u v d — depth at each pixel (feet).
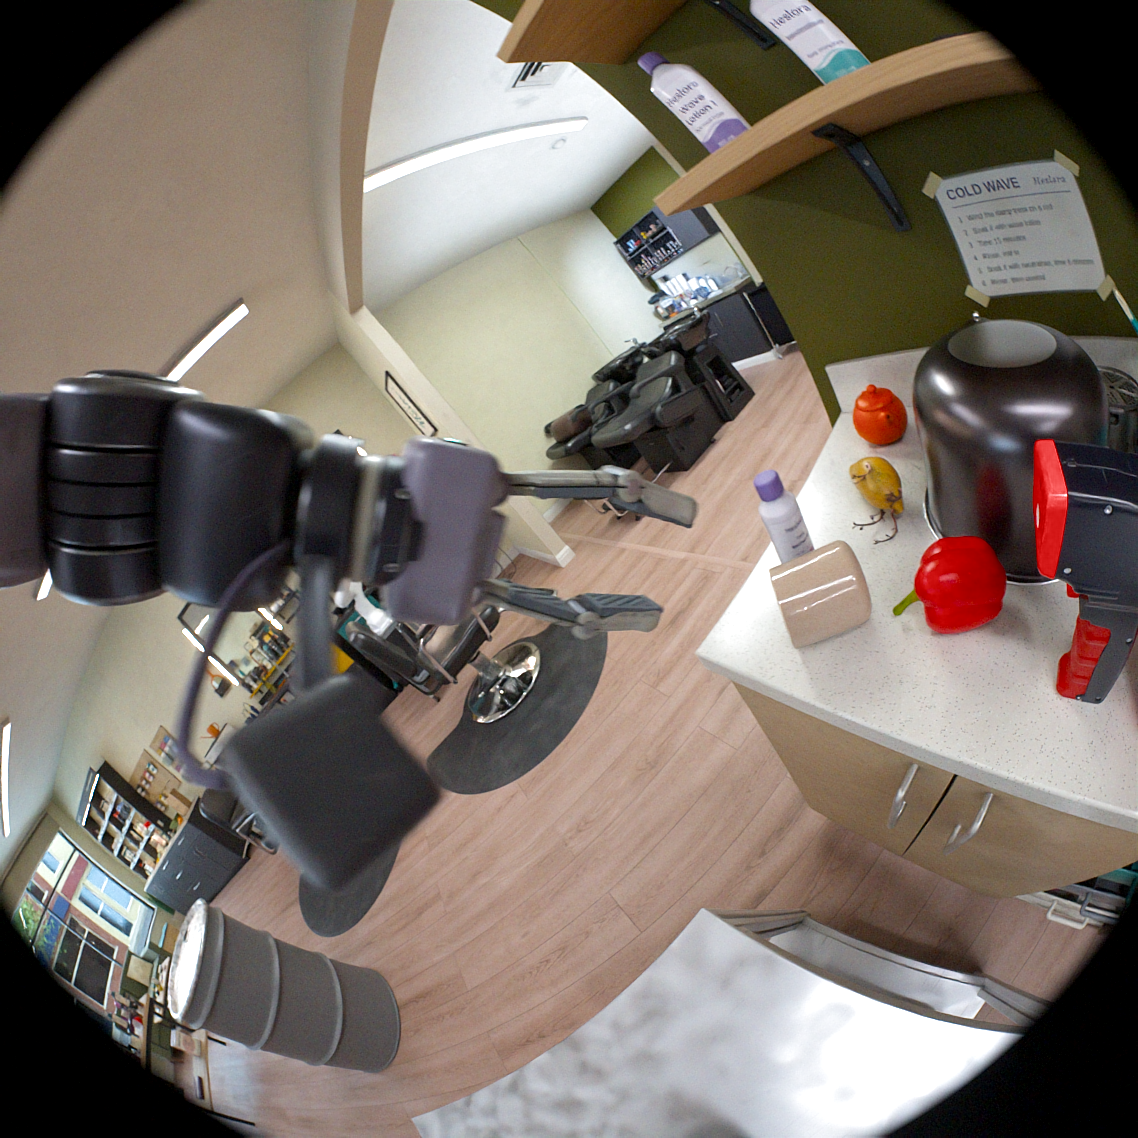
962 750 0.465
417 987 2.527
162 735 7.119
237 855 7.119
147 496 0.188
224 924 1.693
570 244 12.035
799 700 0.926
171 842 5.747
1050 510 0.232
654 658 5.375
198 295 3.206
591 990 2.004
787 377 9.467
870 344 1.337
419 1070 1.237
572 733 5.215
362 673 9.458
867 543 1.098
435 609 0.353
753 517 6.217
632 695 5.093
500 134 4.542
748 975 0.564
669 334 10.120
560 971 2.317
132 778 6.111
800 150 0.653
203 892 6.030
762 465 7.175
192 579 0.210
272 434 0.223
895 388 1.346
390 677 9.813
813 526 1.352
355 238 4.343
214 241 2.610
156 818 6.141
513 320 11.550
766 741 3.326
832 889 1.750
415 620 0.350
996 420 0.458
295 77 1.095
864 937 1.213
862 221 0.895
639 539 8.258
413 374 7.536
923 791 0.740
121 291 1.716
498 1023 1.872
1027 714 0.364
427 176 4.908
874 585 0.974
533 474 0.403
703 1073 0.294
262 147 1.813
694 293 11.855
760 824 2.678
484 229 9.008
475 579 0.371
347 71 1.178
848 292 1.228
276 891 5.464
